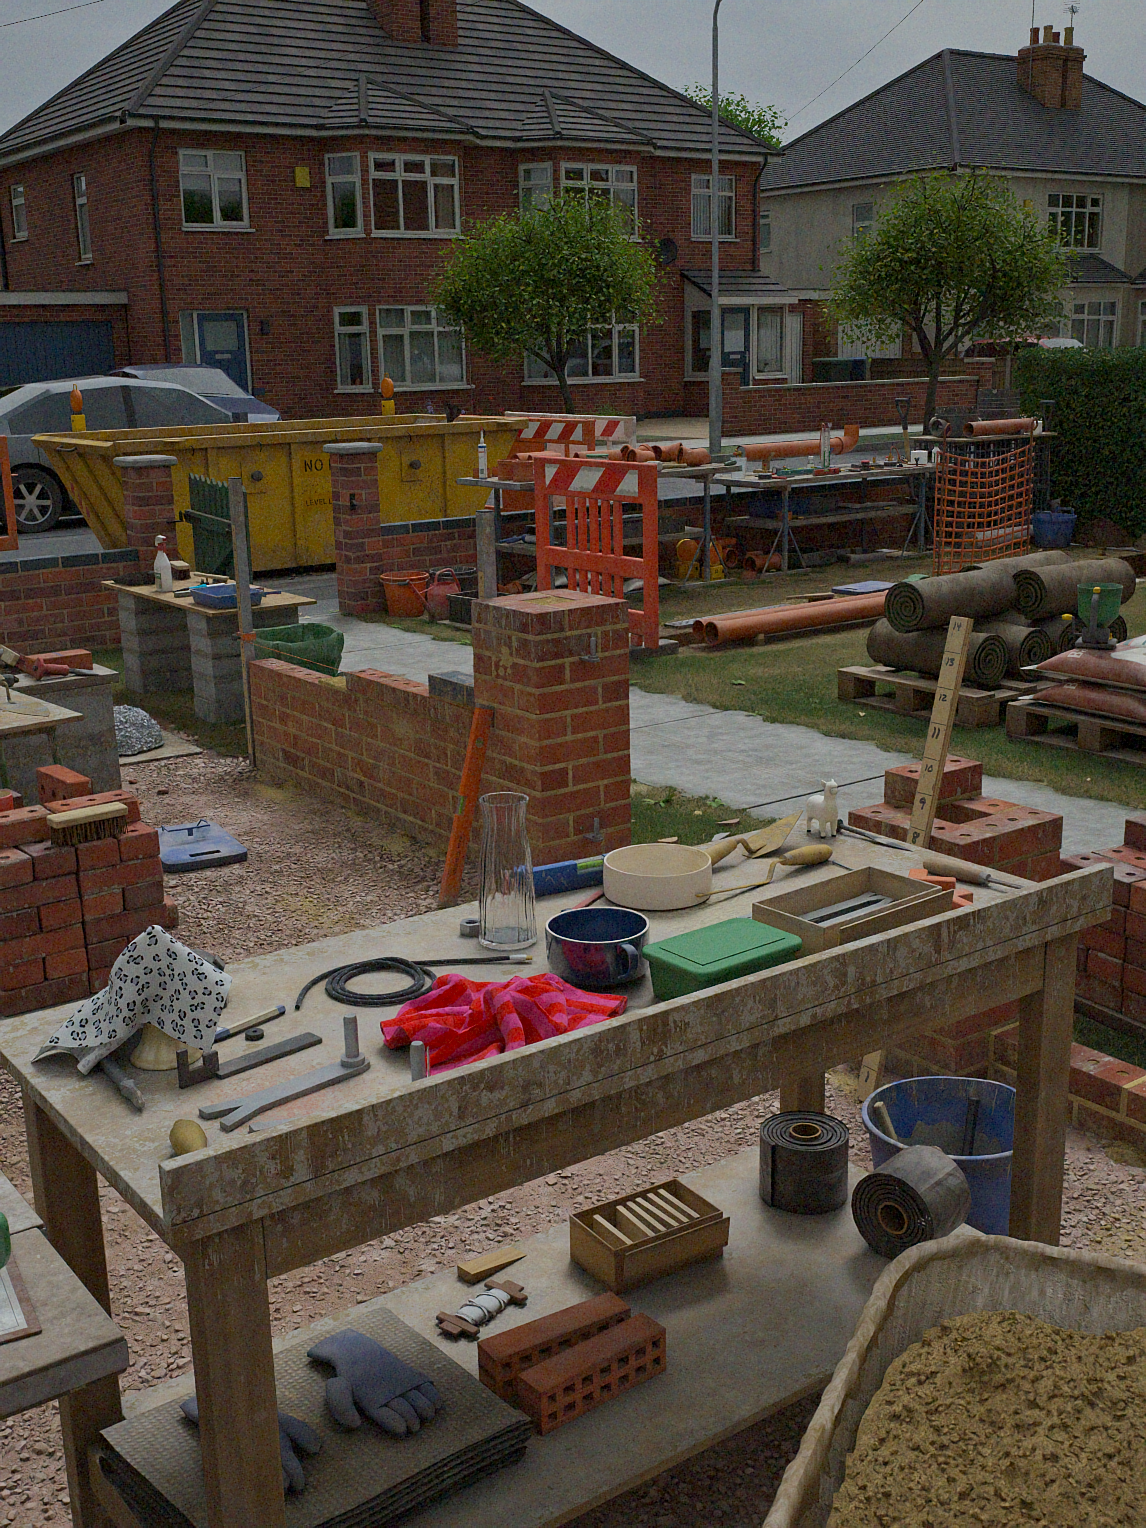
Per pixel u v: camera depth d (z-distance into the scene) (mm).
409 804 5487
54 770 4326
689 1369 2224
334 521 10014
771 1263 2473
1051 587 7089
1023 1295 1921
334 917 4724
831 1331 2301
